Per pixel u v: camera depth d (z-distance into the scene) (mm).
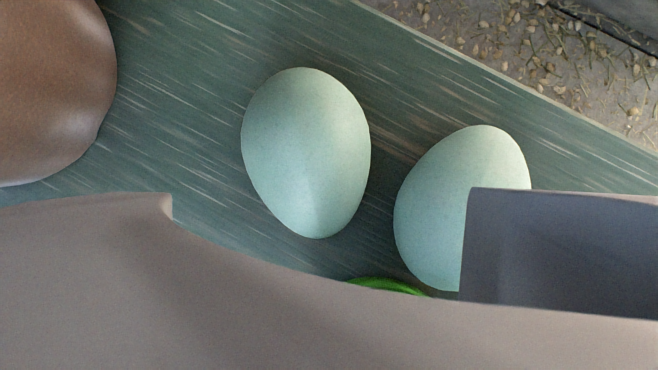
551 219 79
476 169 245
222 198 307
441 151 258
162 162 309
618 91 824
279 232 305
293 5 304
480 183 241
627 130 823
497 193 93
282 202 256
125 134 311
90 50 274
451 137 265
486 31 838
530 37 831
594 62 827
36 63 225
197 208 308
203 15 308
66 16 251
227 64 307
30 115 234
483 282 99
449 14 842
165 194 73
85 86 272
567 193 77
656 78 821
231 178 307
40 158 270
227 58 307
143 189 310
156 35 310
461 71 298
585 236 74
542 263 81
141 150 310
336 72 302
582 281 74
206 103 308
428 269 249
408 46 300
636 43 822
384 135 301
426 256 246
